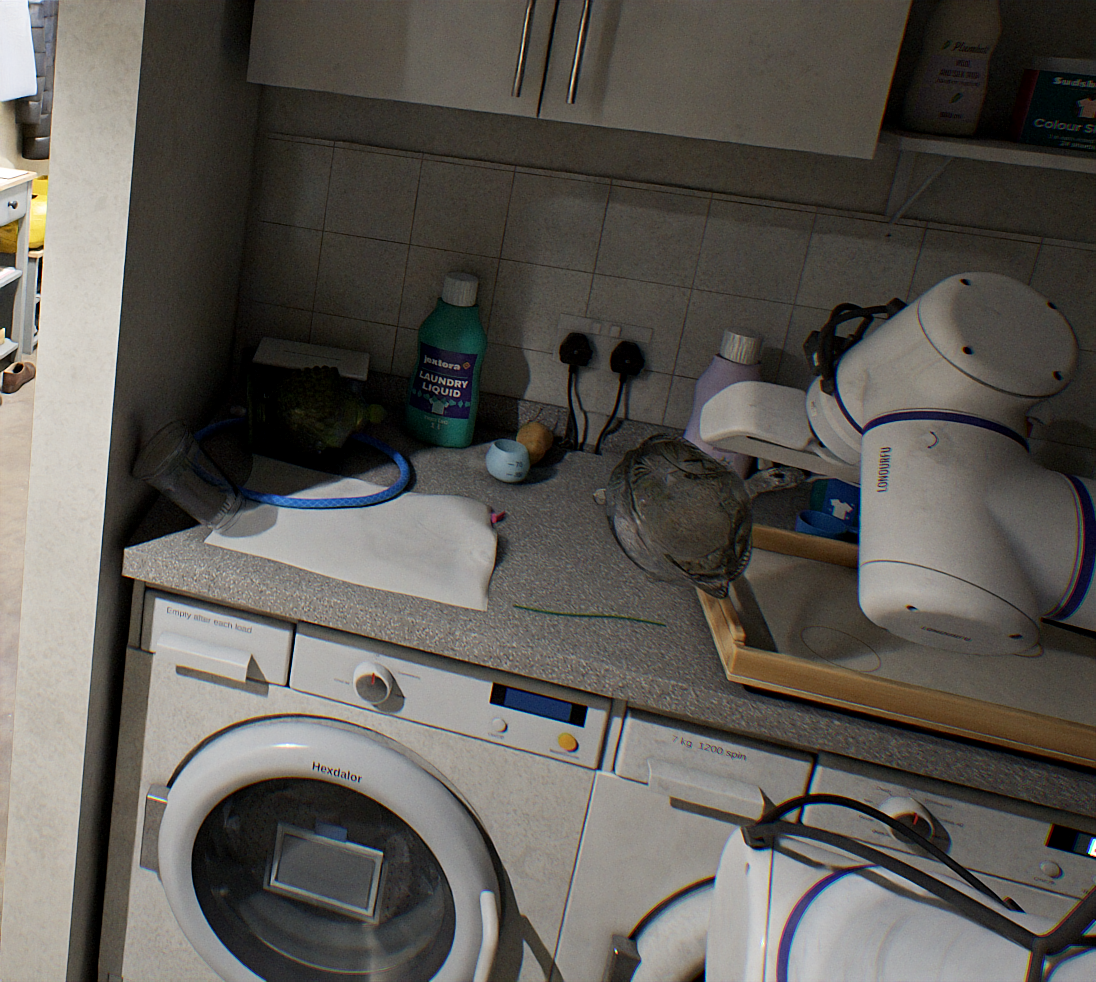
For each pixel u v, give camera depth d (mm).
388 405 1755
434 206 1678
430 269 1700
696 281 1594
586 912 1233
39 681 1285
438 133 1659
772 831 641
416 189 1680
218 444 1554
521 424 1701
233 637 1282
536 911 1251
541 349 1678
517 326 1681
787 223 1543
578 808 1209
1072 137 1328
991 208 1474
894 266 1516
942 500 672
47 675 1280
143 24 1079
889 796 1106
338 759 1232
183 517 1333
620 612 1218
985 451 682
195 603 1289
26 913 1368
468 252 1678
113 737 1421
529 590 1245
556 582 1269
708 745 1148
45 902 1355
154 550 1250
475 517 1382
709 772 1154
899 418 720
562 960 1255
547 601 1226
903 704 1035
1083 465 1503
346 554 1282
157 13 1118
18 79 4056
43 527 1238
